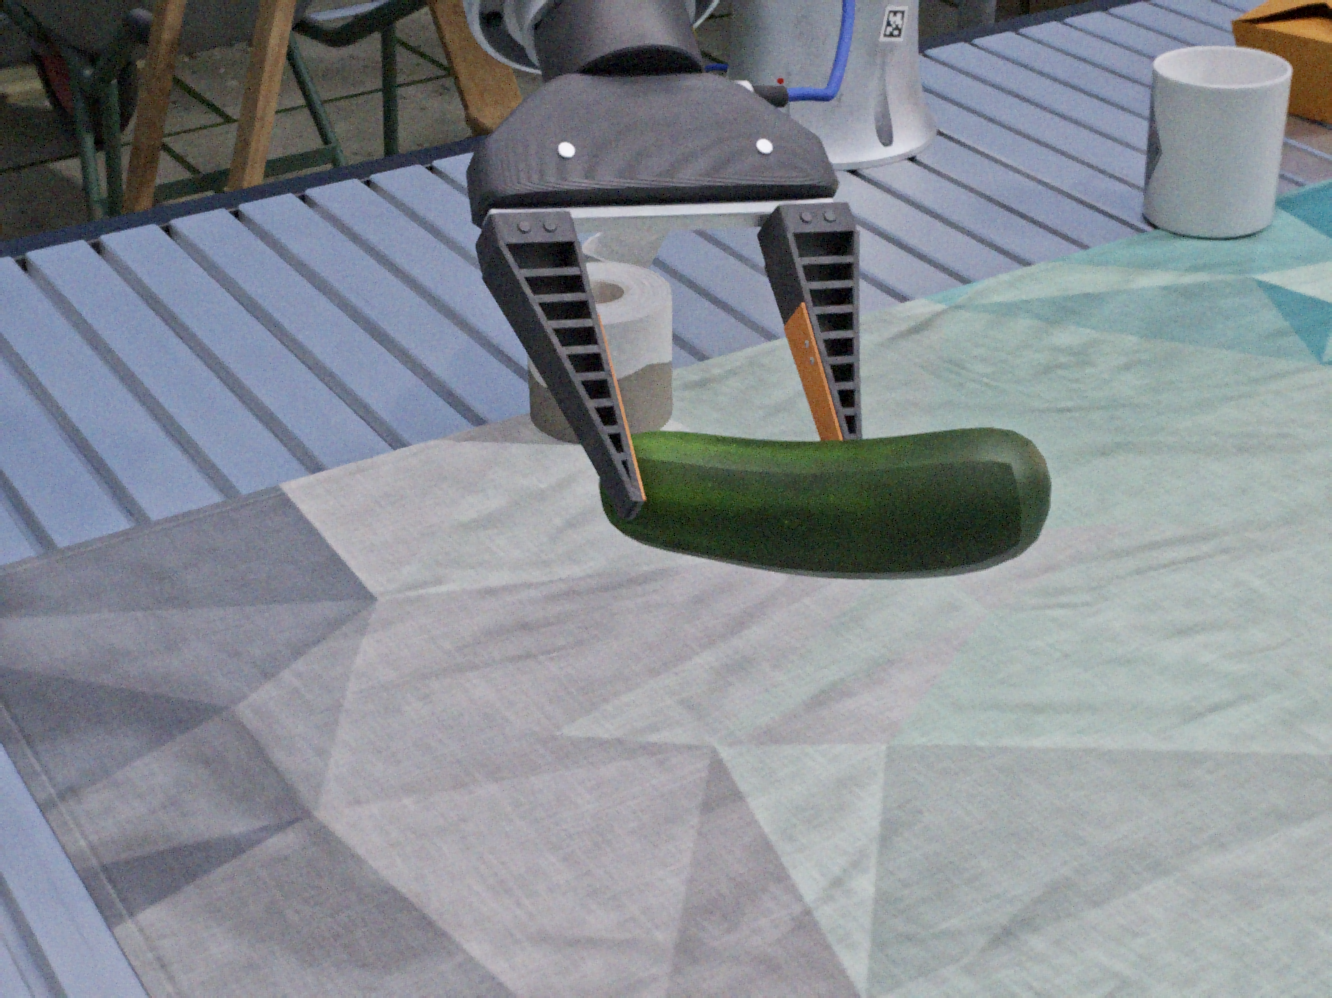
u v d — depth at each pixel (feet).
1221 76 4.345
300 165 10.878
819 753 2.817
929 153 4.691
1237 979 2.445
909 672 2.976
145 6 9.785
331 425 3.624
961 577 3.187
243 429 3.614
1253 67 4.307
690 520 2.223
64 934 2.531
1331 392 3.692
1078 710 2.896
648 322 3.467
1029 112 4.908
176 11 7.442
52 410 3.736
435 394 3.719
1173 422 3.602
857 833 2.675
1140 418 3.615
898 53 4.600
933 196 4.478
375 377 3.777
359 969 2.470
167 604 3.140
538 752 2.824
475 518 3.346
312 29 10.540
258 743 2.845
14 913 2.594
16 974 2.473
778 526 2.184
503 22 2.577
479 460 3.507
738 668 2.987
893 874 2.607
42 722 2.890
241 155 6.830
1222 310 3.979
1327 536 3.281
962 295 4.044
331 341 3.903
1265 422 3.600
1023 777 2.770
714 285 4.102
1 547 3.290
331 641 3.053
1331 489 3.404
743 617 3.099
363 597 3.152
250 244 4.288
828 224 2.415
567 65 2.391
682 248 4.255
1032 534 2.109
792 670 2.982
